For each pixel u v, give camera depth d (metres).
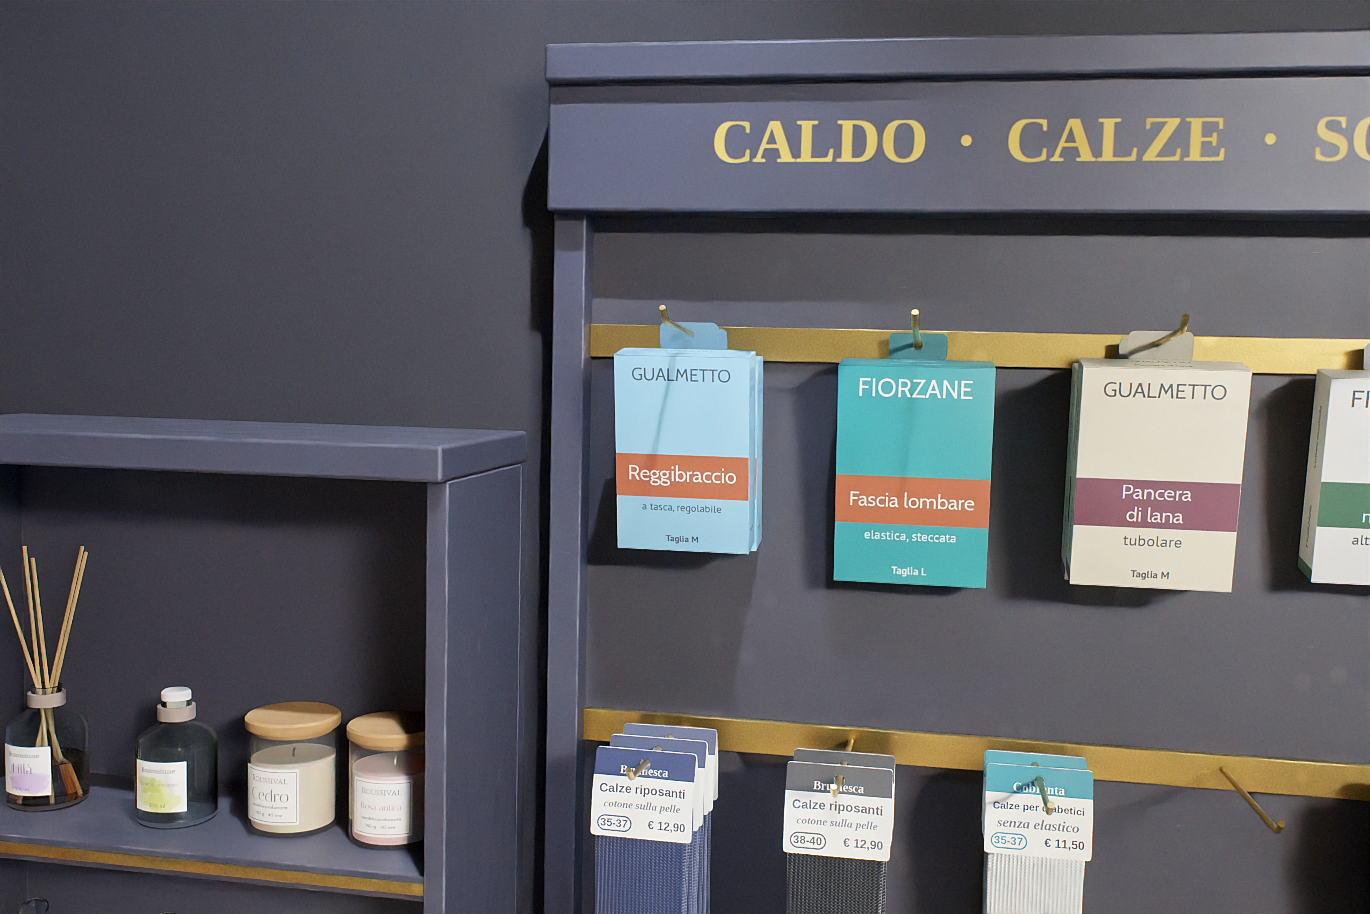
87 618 1.351
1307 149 1.071
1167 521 1.070
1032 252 1.167
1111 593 1.176
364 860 1.146
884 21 1.197
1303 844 1.161
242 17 1.310
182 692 1.220
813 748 1.227
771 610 1.233
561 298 1.219
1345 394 1.067
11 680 1.351
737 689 1.244
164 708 1.215
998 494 1.187
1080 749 1.182
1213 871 1.177
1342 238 1.120
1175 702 1.172
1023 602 1.190
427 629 1.092
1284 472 1.142
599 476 1.254
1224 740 1.167
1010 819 1.103
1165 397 1.048
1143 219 1.145
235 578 1.317
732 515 1.143
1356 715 1.145
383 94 1.289
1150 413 1.053
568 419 1.226
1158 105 1.089
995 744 1.196
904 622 1.211
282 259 1.320
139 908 1.364
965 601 1.200
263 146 1.315
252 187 1.320
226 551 1.317
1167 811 1.180
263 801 1.187
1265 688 1.158
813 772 1.087
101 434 1.118
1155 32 1.074
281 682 1.316
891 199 1.134
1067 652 1.186
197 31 1.319
